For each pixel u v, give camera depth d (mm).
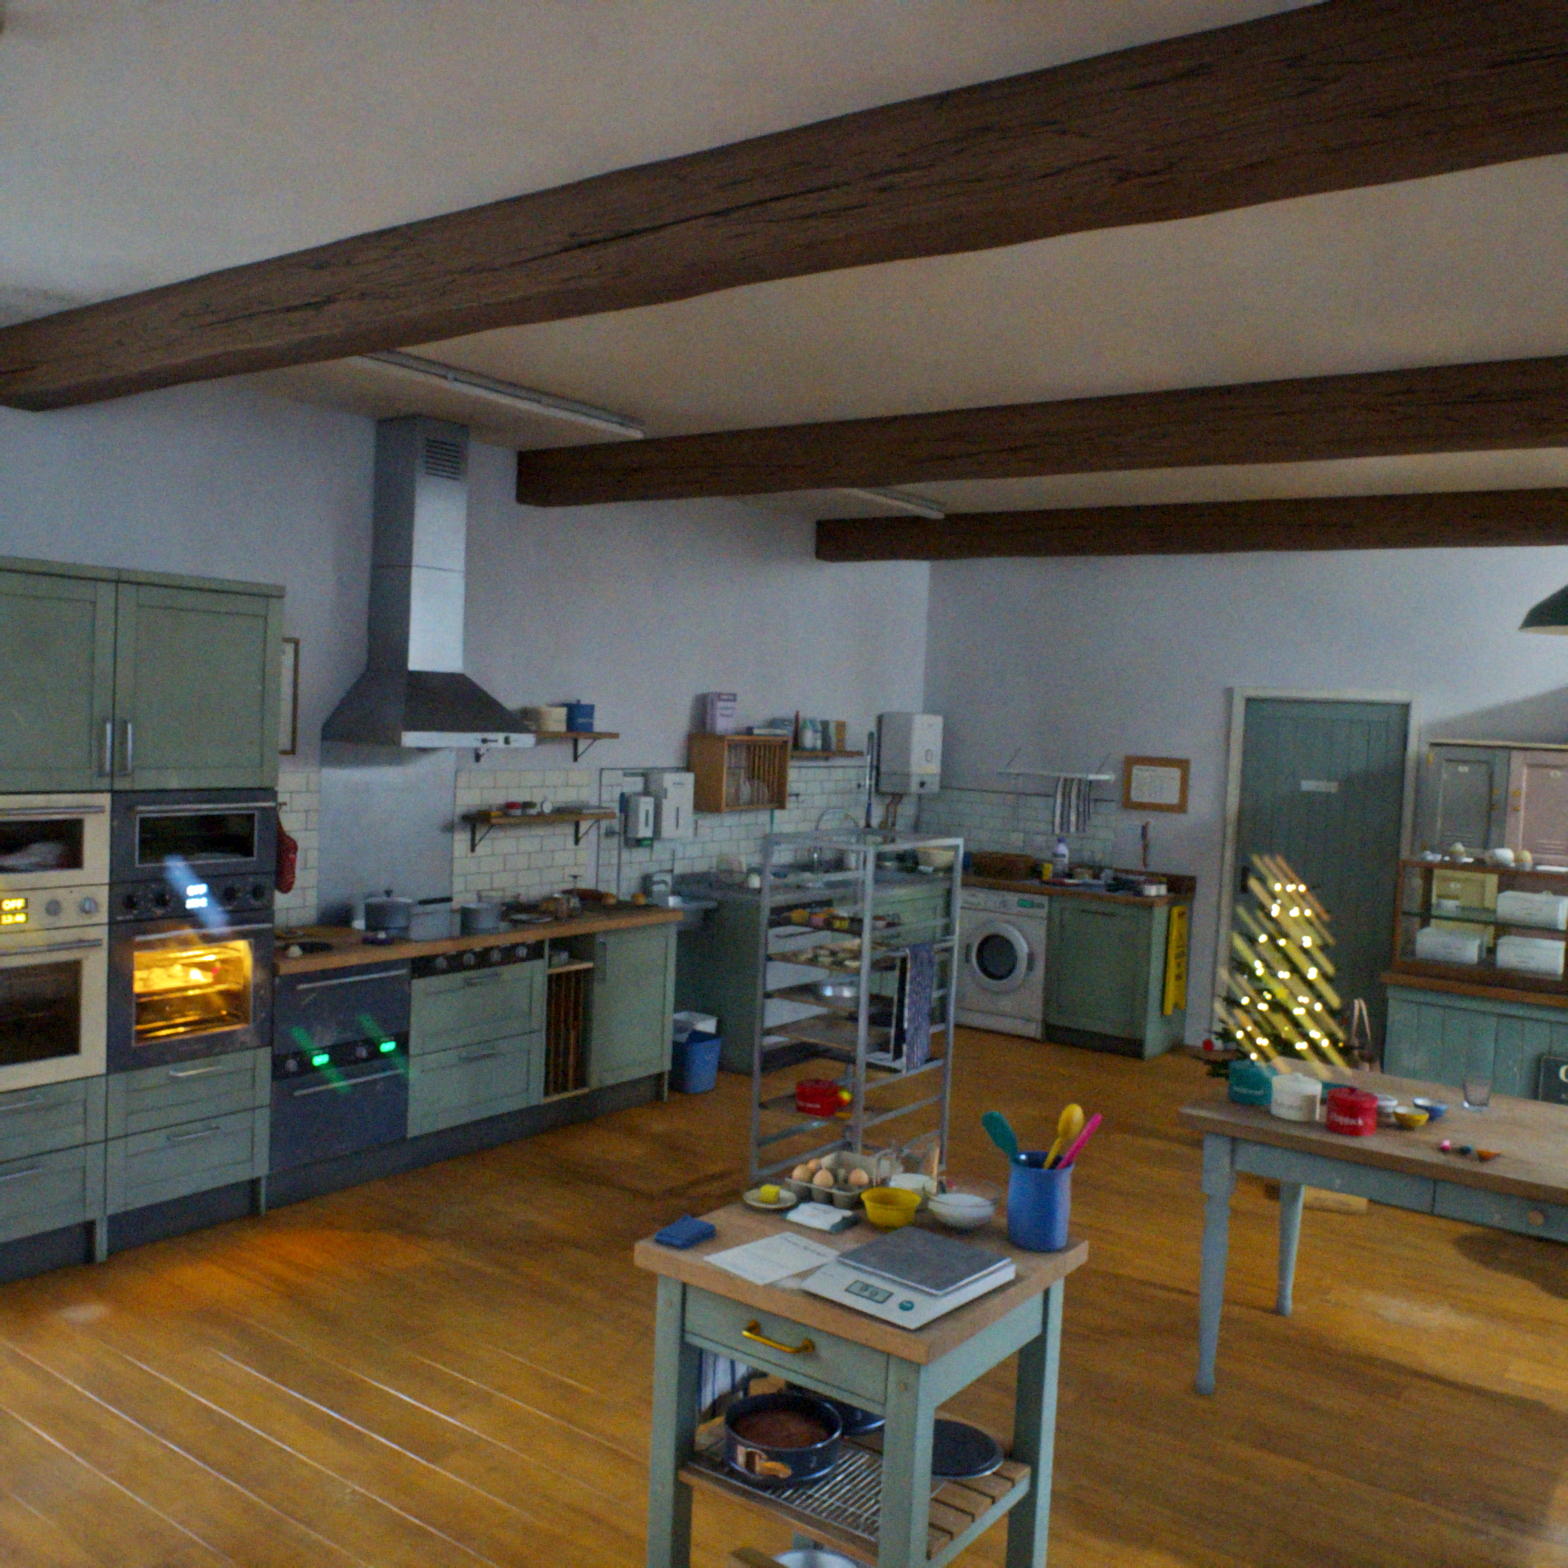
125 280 3983
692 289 3068
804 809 8517
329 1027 5202
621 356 4644
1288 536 6839
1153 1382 4088
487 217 3245
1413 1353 4343
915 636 9407
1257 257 3364
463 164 3008
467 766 6430
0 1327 4069
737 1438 2501
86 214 3422
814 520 8420
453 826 6377
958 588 9364
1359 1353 4330
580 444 6287
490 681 6505
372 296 3482
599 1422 3718
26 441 4779
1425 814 7204
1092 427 4905
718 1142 6183
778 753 7971
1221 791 8366
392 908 5803
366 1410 3717
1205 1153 3998
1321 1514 3416
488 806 6528
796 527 8284
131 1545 3067
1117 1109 7000
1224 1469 3613
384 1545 3124
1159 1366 4191
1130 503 7233
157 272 3893
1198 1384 4031
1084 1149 6317
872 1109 5310
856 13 2275
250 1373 3883
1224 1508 3429
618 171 3002
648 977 6604
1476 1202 3599
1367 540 6628
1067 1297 4674
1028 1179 2602
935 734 9141
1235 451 4622
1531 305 3613
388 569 5859
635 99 2644
